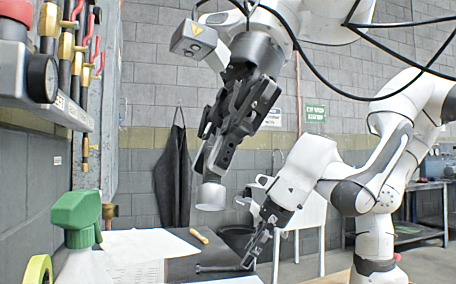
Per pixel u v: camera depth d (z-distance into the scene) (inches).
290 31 12.14
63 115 19.60
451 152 142.42
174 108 96.79
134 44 93.09
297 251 103.71
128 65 92.08
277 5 12.48
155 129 94.14
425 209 141.36
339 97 122.82
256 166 106.38
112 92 39.90
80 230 11.66
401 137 20.92
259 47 11.73
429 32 151.91
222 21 12.99
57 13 17.86
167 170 93.04
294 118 113.53
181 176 95.68
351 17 12.16
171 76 97.01
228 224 101.22
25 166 20.94
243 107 10.17
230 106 10.94
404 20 144.12
